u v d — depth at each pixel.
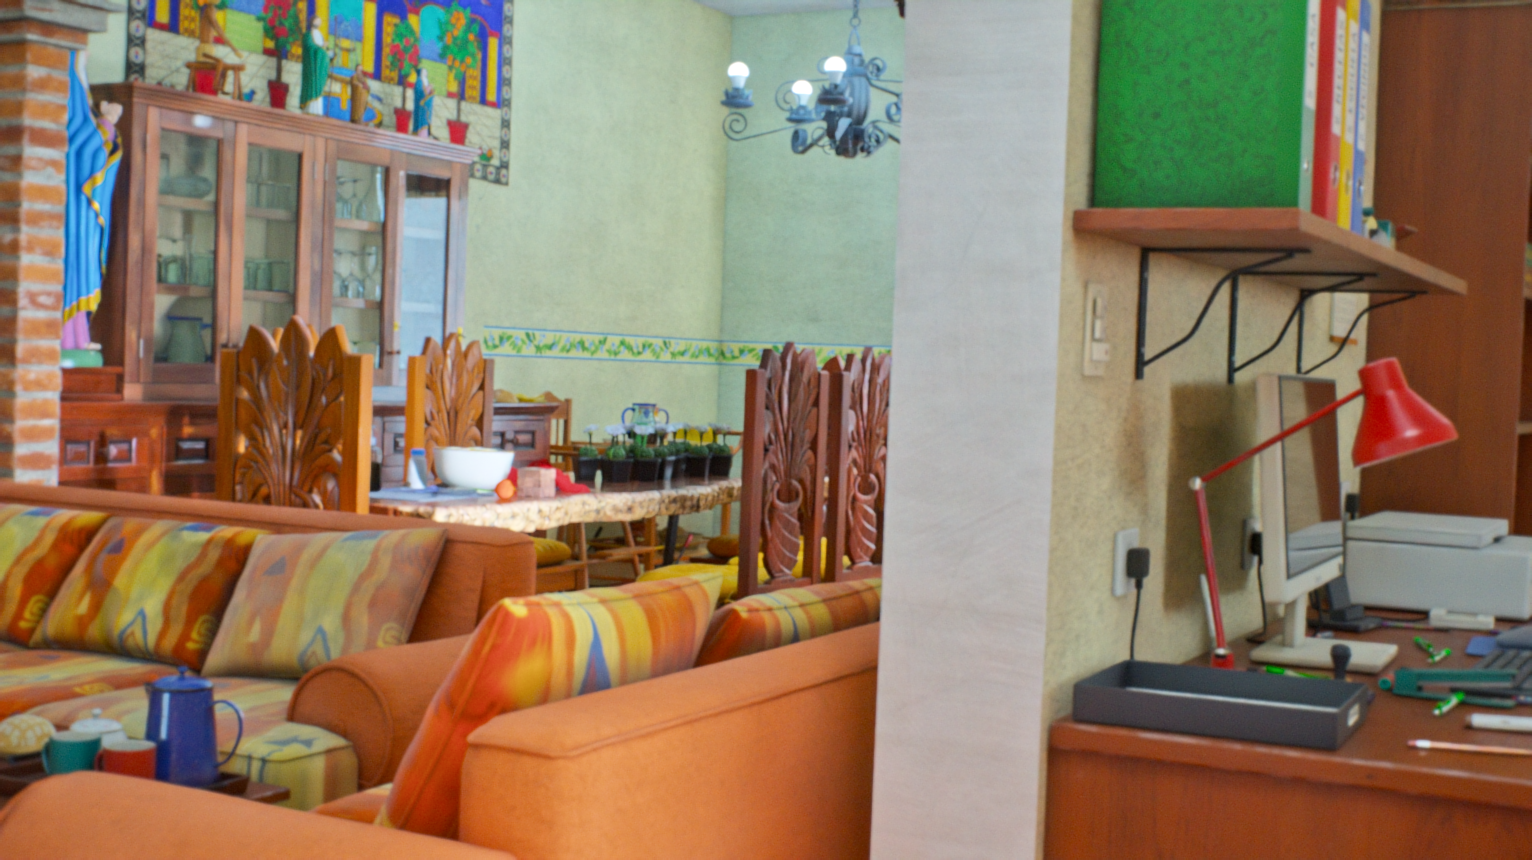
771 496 5.604
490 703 2.149
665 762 2.100
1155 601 2.651
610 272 9.049
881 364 6.265
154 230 6.119
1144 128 2.243
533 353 8.513
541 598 2.217
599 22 8.856
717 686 2.277
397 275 7.228
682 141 9.587
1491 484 3.870
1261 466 2.643
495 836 1.969
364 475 4.505
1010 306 2.250
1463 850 2.048
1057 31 2.220
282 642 3.923
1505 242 3.853
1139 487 2.554
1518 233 3.841
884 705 2.331
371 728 3.459
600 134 8.912
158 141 6.114
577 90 8.722
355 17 7.316
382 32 7.467
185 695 3.042
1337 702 2.360
